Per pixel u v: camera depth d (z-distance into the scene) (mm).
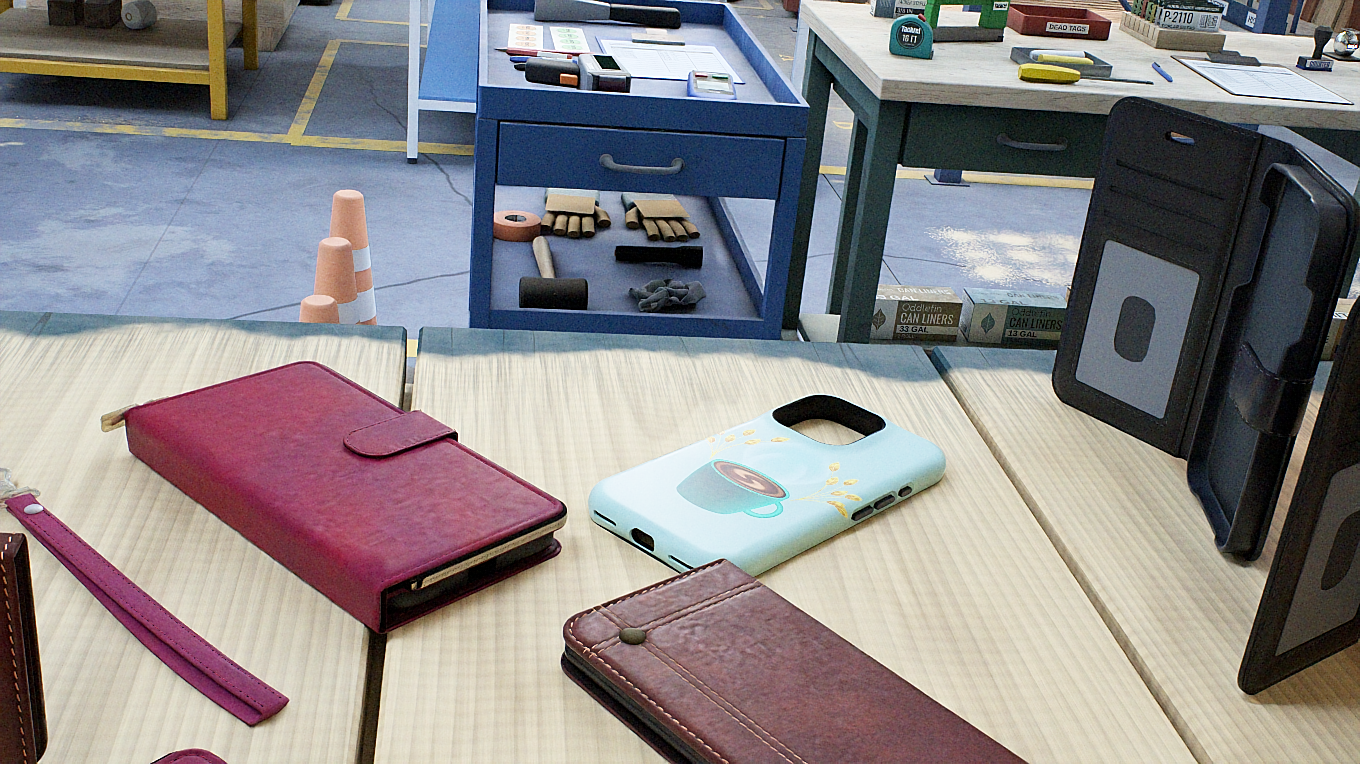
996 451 672
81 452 583
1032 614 539
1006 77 2555
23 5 6363
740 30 2766
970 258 4447
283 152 4779
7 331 679
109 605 488
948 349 765
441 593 506
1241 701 501
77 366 652
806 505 575
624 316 2335
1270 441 561
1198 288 644
